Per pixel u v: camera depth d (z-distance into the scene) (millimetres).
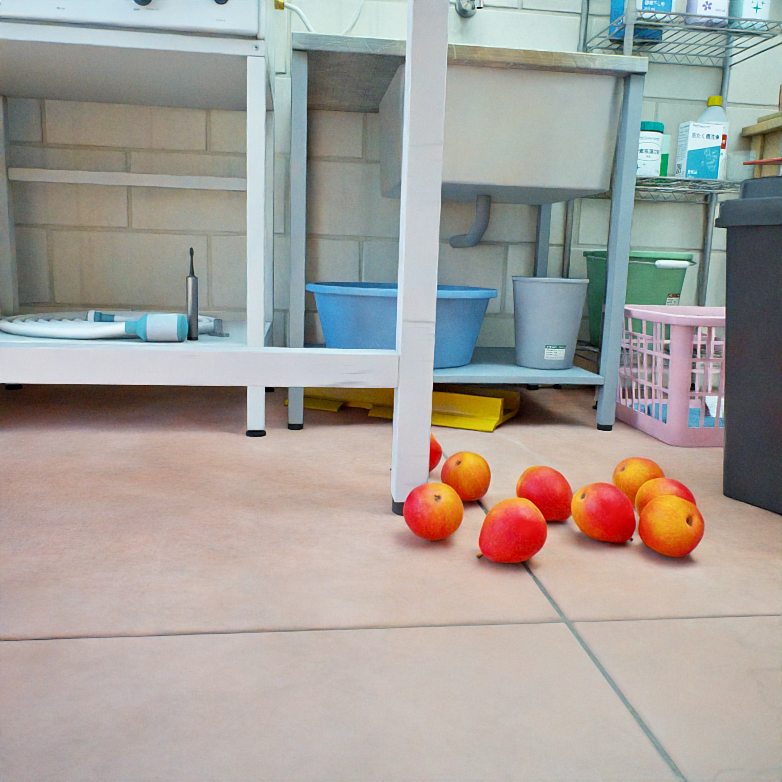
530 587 767
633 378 1534
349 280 1927
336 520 945
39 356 879
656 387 1436
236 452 1256
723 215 1019
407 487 961
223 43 1244
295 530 906
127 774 473
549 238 1975
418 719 540
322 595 733
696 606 737
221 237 1867
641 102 1407
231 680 581
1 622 659
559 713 553
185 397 1724
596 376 1505
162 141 1808
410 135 883
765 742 526
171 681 577
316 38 1304
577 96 1415
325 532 902
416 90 875
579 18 1884
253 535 885
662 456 1326
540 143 1426
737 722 549
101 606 695
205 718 532
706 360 1351
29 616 672
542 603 732
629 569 822
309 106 1796
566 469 1220
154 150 1814
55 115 1767
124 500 994
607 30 1898
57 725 519
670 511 827
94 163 1798
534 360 1580
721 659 637
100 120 1782
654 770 493
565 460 1276
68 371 886
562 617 714
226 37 1252
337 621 682
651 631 683
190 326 1368
